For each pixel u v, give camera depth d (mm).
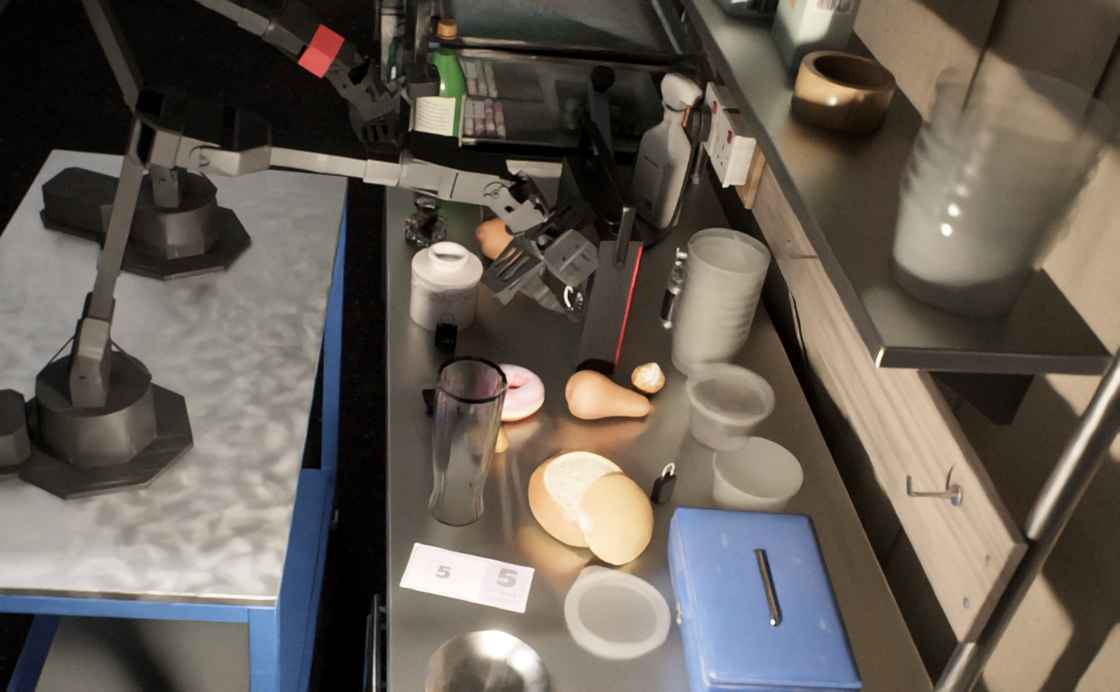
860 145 1191
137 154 1149
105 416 1296
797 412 1659
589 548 1392
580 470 1419
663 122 1940
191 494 1330
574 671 1246
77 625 1832
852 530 1481
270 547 1284
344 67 1570
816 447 1602
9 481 1307
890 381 1288
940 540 1168
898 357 912
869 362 1341
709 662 1180
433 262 1648
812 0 1276
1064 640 1271
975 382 1045
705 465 1540
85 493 1300
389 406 1546
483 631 1272
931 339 922
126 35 4276
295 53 1569
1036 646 1330
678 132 1933
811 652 1206
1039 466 1315
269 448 1408
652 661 1271
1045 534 1045
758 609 1243
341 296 2057
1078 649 1241
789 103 1250
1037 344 938
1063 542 1280
